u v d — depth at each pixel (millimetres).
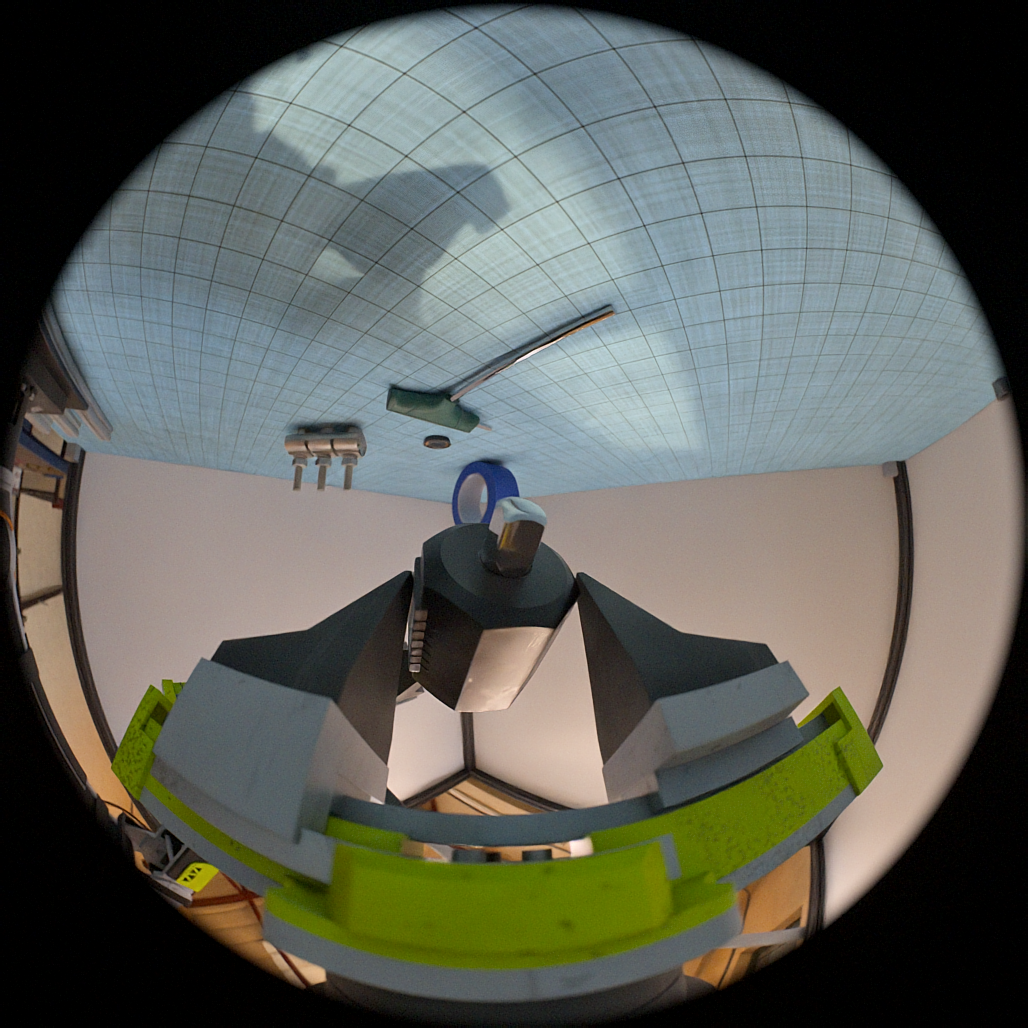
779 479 450
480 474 458
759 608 456
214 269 68
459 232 96
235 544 433
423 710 750
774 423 261
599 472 537
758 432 294
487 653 81
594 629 83
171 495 322
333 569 606
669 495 592
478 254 110
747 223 62
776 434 289
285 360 170
